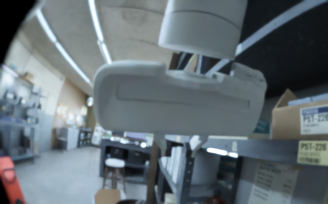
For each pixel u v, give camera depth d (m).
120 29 1.148
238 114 0.135
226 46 0.077
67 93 2.816
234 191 0.544
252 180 0.477
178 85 0.095
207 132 0.139
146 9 0.884
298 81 0.324
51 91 1.872
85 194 1.315
